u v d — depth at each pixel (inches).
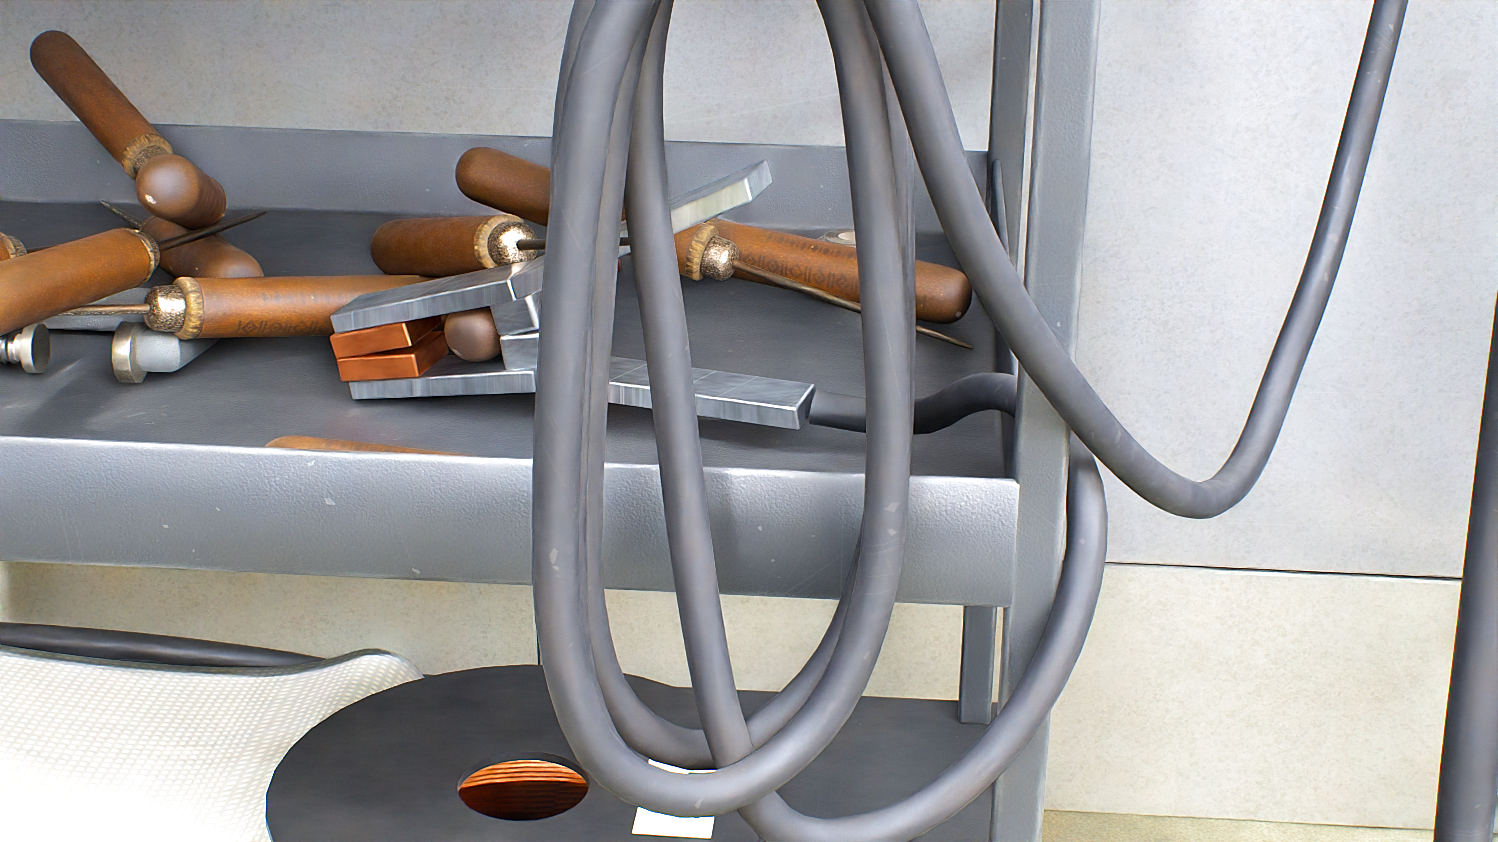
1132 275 43.15
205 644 44.12
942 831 37.67
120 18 42.80
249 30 42.69
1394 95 41.49
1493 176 41.90
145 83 43.24
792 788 38.89
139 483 25.32
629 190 21.61
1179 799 47.32
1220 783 47.11
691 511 22.63
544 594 21.31
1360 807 47.06
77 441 25.22
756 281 34.37
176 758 37.35
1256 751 46.76
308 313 31.25
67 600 47.60
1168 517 44.96
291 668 40.69
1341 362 43.48
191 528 25.48
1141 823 47.34
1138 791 47.33
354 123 43.22
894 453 22.49
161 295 30.15
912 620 46.25
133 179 37.08
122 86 43.30
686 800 22.78
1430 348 43.24
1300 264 42.82
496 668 38.12
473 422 29.80
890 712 41.44
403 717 36.50
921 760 39.83
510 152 38.16
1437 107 41.51
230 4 42.53
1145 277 43.15
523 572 25.37
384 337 29.82
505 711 36.77
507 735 36.05
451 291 29.34
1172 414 44.14
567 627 21.45
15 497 25.51
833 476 24.64
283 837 33.13
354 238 37.39
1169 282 43.15
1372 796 46.95
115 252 29.83
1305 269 29.67
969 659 40.54
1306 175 42.17
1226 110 41.83
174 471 25.23
